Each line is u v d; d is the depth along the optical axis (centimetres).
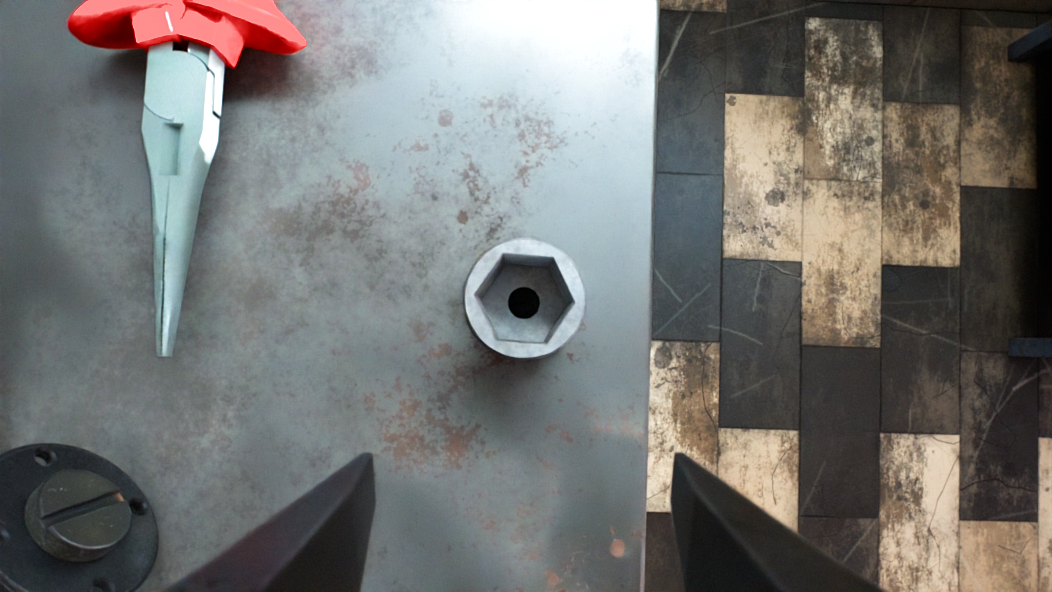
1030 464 128.4
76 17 20.0
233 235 22.0
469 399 22.0
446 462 21.8
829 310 128.8
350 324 22.0
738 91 130.5
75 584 17.9
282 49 21.4
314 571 9.5
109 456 21.5
